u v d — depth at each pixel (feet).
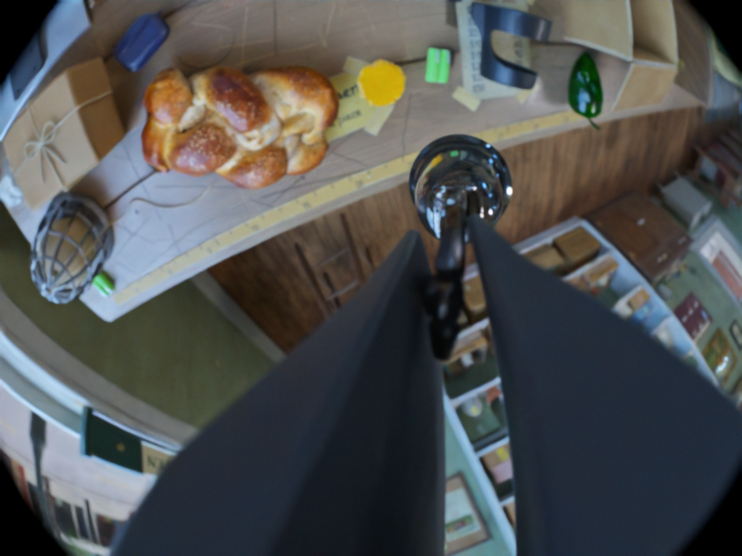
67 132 0.510
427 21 0.903
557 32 1.000
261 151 0.926
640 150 6.243
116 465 1.473
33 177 0.508
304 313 6.402
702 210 6.187
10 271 1.060
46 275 0.738
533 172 5.677
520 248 7.038
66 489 15.460
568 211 6.963
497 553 3.758
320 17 0.804
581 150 5.625
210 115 0.795
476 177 0.321
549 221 6.969
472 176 0.321
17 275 1.144
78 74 0.447
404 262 0.186
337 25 0.843
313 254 5.419
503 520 3.495
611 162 6.206
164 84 0.647
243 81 0.740
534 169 5.627
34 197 0.550
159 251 1.209
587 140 5.464
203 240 1.265
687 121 5.972
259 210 1.271
